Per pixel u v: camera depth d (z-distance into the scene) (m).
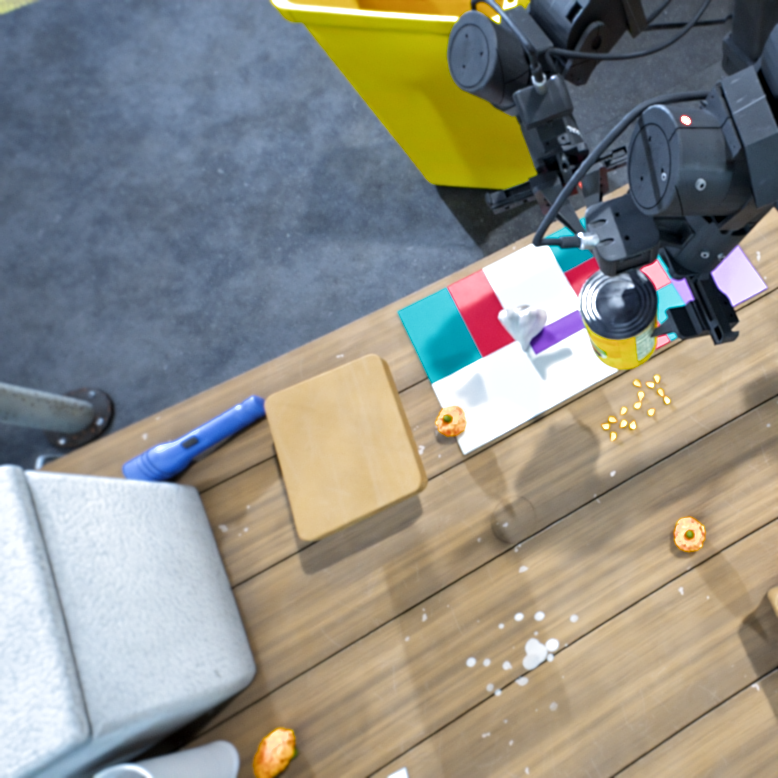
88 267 1.841
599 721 0.697
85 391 1.712
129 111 2.002
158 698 0.613
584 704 0.703
